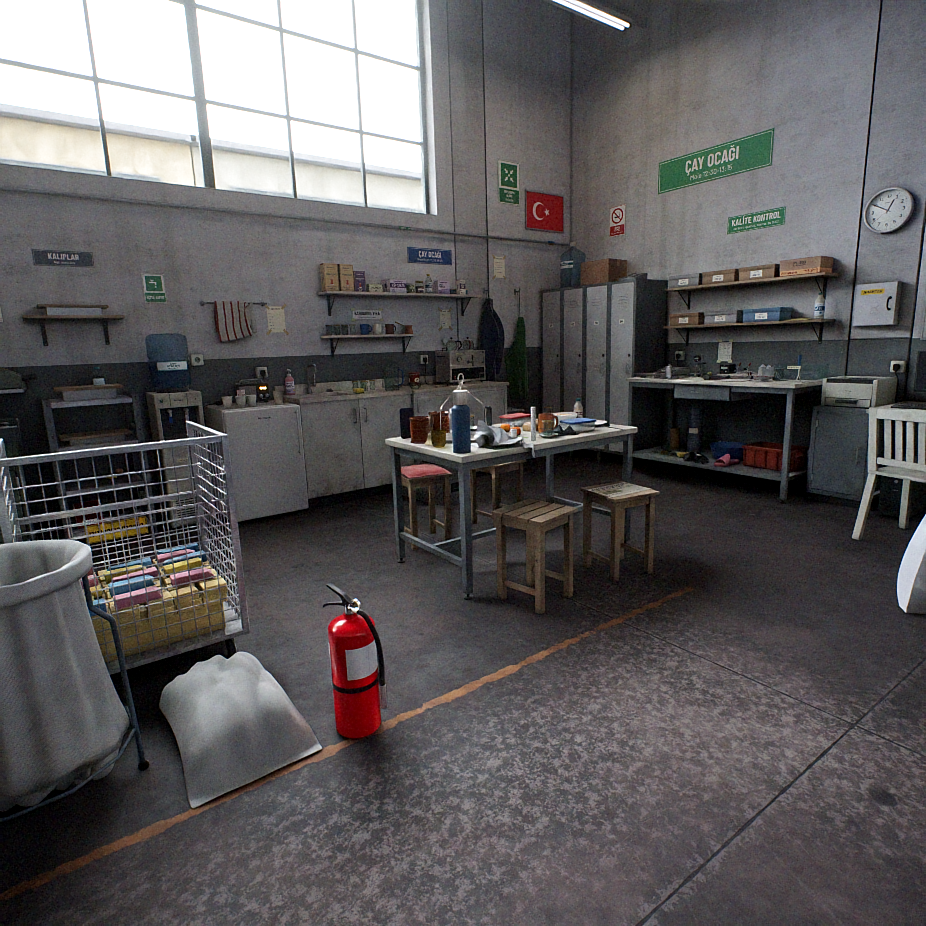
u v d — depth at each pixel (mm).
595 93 6128
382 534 4051
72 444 3798
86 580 1689
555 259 6583
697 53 5210
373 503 4853
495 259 6095
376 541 3910
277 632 2699
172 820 1635
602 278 5940
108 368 4220
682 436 5885
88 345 4130
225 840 1563
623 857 1475
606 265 5880
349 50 5042
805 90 4574
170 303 4394
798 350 4889
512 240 6136
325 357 5165
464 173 5730
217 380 4666
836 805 1616
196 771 1736
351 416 4811
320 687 2252
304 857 1503
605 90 6026
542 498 4846
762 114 4850
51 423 3650
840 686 2156
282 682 2294
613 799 1661
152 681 2329
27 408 3978
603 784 1718
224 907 1375
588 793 1686
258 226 4682
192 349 4527
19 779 1552
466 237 5849
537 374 6671
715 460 5141
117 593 2294
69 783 1753
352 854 1508
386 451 5051
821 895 1359
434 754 1865
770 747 1850
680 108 5410
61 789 1733
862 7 4210
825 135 4509
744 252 5130
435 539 3913
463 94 5600
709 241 5370
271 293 4815
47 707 1570
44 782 1598
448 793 1702
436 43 5361
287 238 4828
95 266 4089
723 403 5486
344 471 4845
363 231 5206
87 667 1688
